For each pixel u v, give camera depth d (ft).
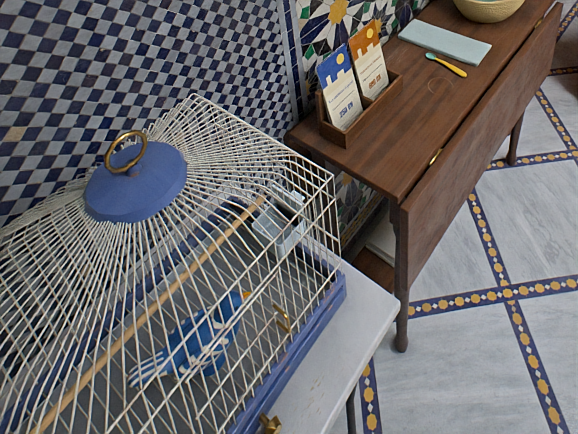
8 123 2.422
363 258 5.203
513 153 6.677
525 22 5.181
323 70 3.786
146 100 2.973
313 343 2.517
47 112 2.541
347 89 4.021
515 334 5.246
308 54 4.096
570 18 9.350
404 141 3.988
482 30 5.087
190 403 2.384
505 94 4.780
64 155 2.685
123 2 2.665
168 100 3.100
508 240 5.992
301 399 2.395
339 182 5.209
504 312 5.396
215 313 2.301
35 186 2.624
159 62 2.960
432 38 4.944
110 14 2.630
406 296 4.618
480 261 5.805
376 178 3.726
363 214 5.928
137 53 2.826
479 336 5.229
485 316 5.367
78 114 2.669
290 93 4.064
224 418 2.338
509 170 6.743
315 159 4.360
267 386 2.293
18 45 2.341
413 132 4.058
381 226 5.339
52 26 2.425
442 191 4.096
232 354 2.505
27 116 2.475
